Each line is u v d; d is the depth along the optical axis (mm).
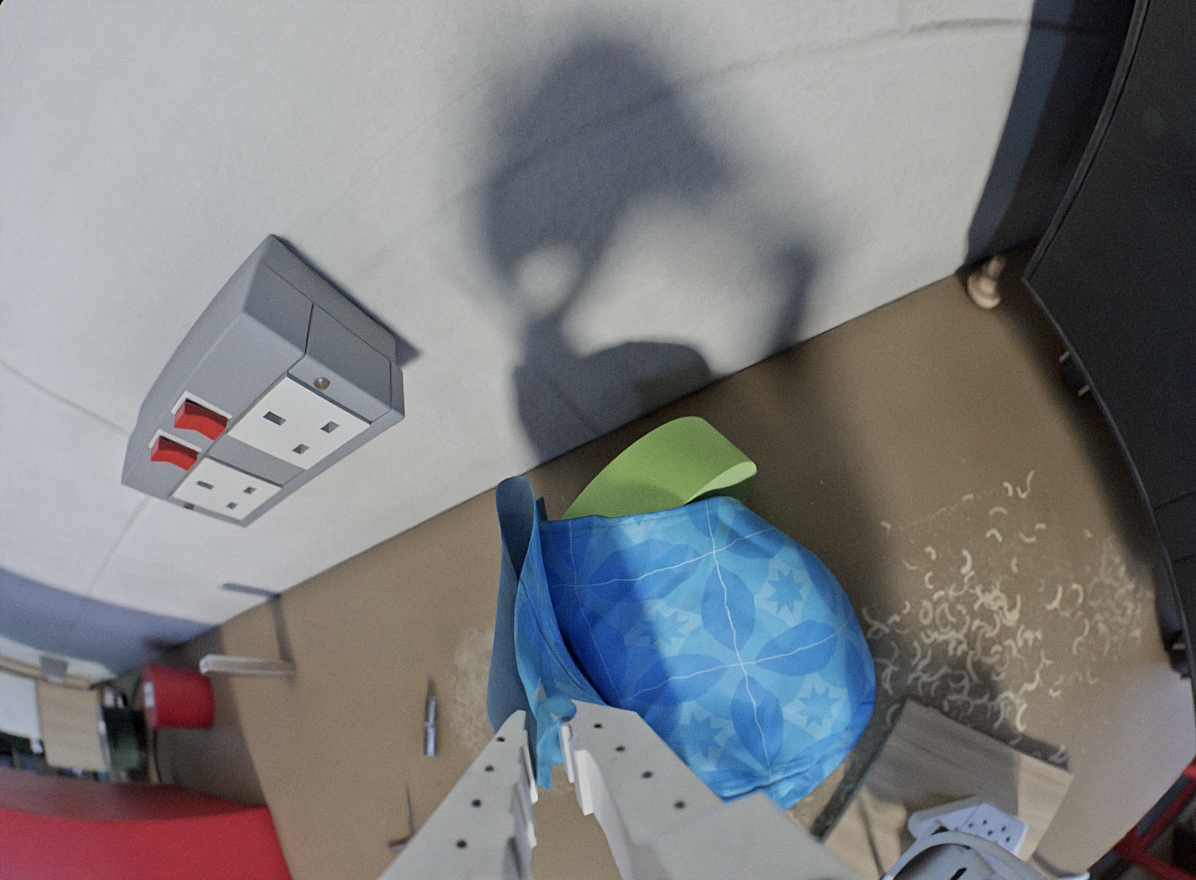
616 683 187
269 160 100
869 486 280
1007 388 266
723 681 196
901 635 243
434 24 91
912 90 151
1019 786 169
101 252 76
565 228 179
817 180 194
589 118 139
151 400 122
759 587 193
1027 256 289
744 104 149
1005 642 215
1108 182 111
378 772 304
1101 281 144
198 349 108
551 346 243
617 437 345
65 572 185
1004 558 234
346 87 95
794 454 302
